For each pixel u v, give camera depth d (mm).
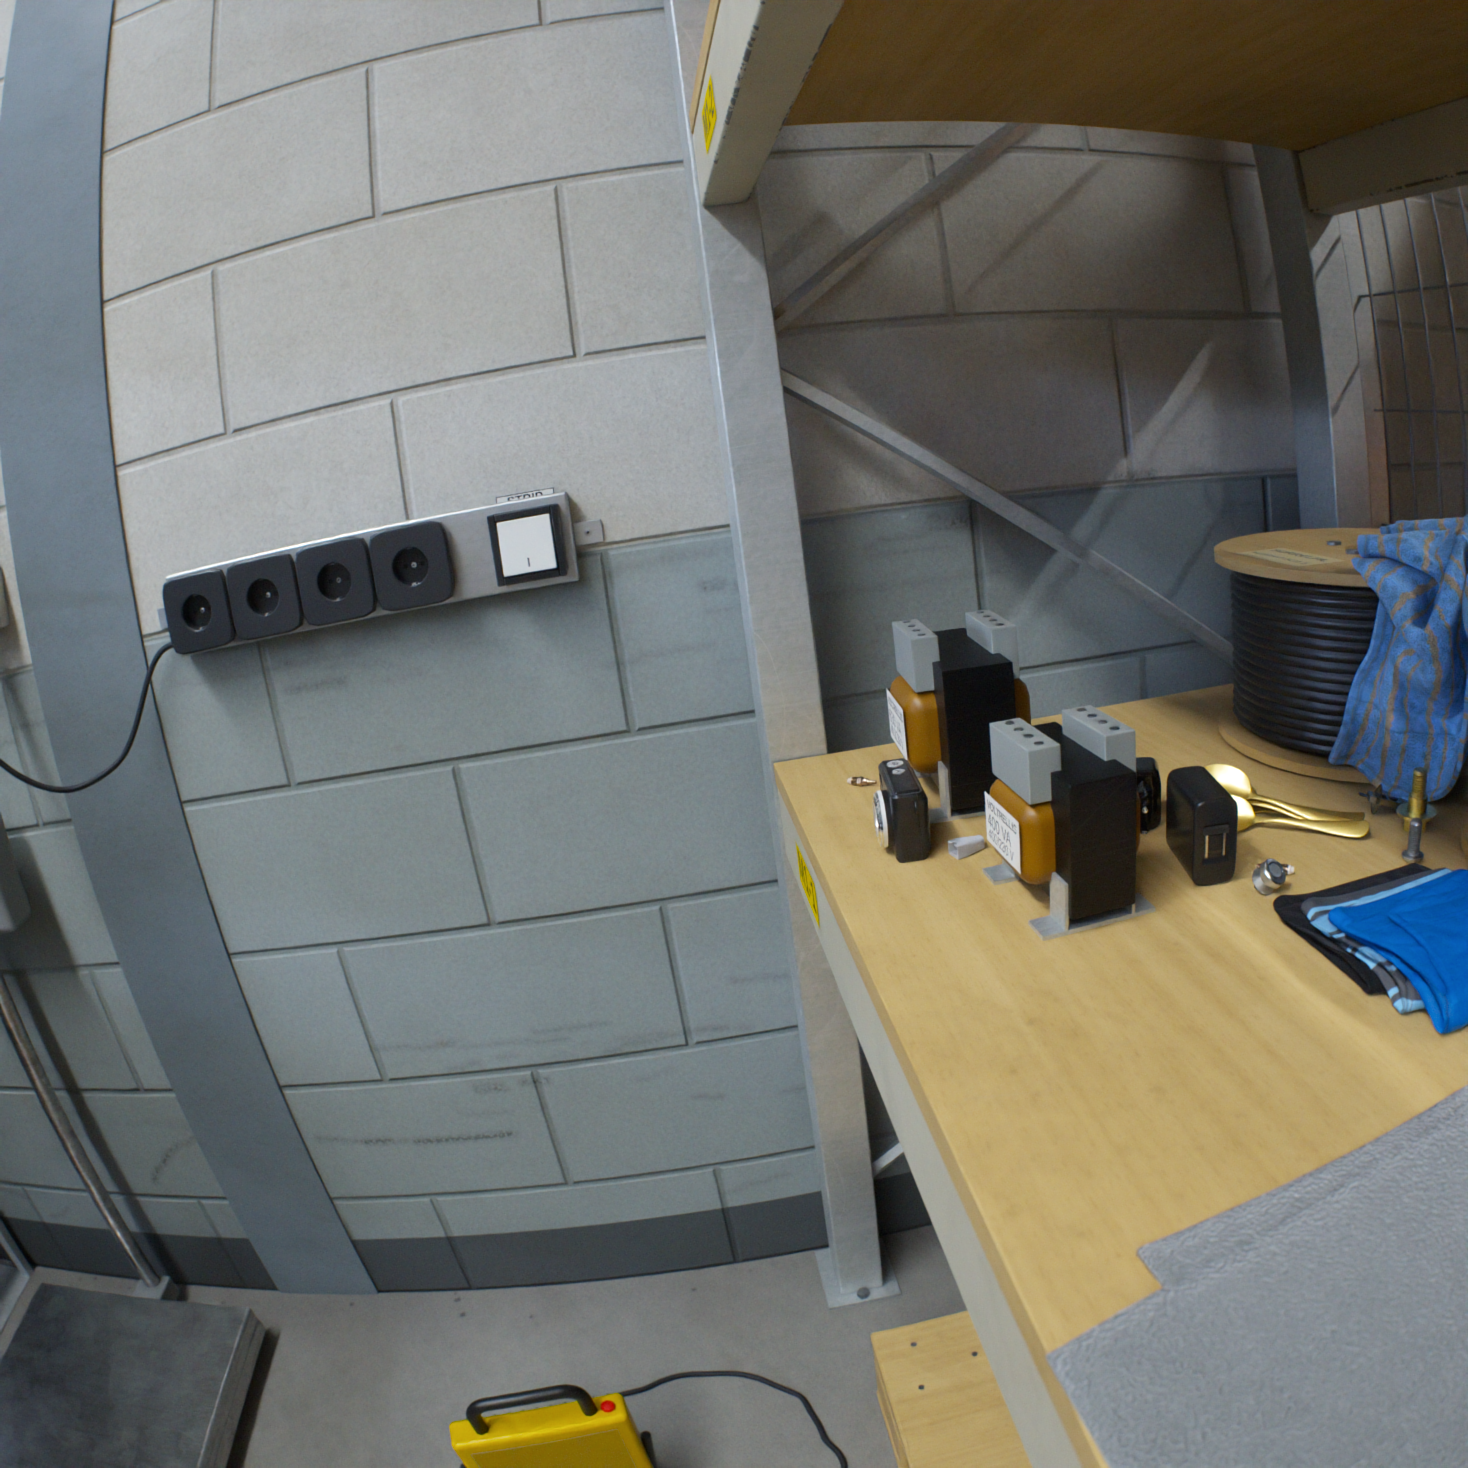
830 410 944
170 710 992
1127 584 1028
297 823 1045
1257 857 631
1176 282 1031
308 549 934
